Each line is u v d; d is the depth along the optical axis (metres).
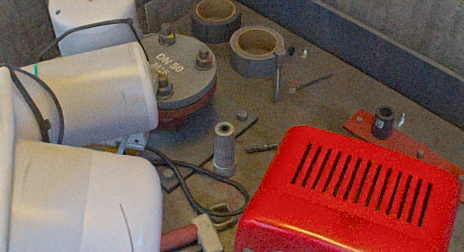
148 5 1.277
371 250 0.602
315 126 1.071
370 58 1.136
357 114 1.081
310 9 1.177
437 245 0.617
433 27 1.053
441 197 0.655
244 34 1.178
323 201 0.645
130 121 0.633
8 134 0.260
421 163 0.683
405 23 1.094
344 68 1.176
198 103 0.950
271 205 0.645
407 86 1.108
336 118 1.085
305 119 1.083
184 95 0.926
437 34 1.056
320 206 0.639
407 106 1.106
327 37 1.187
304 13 1.195
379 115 1.006
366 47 1.127
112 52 0.635
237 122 1.061
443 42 1.056
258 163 1.014
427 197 0.721
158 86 0.893
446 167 0.999
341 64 1.184
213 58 0.985
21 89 0.383
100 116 0.619
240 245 0.677
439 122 1.080
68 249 0.242
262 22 1.272
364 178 0.696
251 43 1.204
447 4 1.005
